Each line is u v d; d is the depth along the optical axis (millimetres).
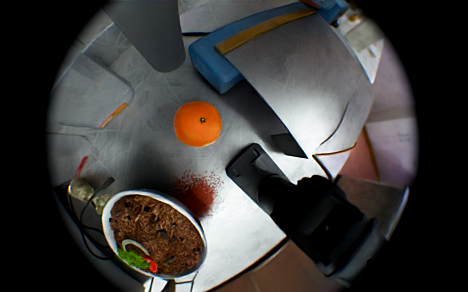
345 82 185
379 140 1239
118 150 179
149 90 189
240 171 204
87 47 105
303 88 165
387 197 605
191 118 154
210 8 206
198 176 203
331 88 177
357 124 274
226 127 211
